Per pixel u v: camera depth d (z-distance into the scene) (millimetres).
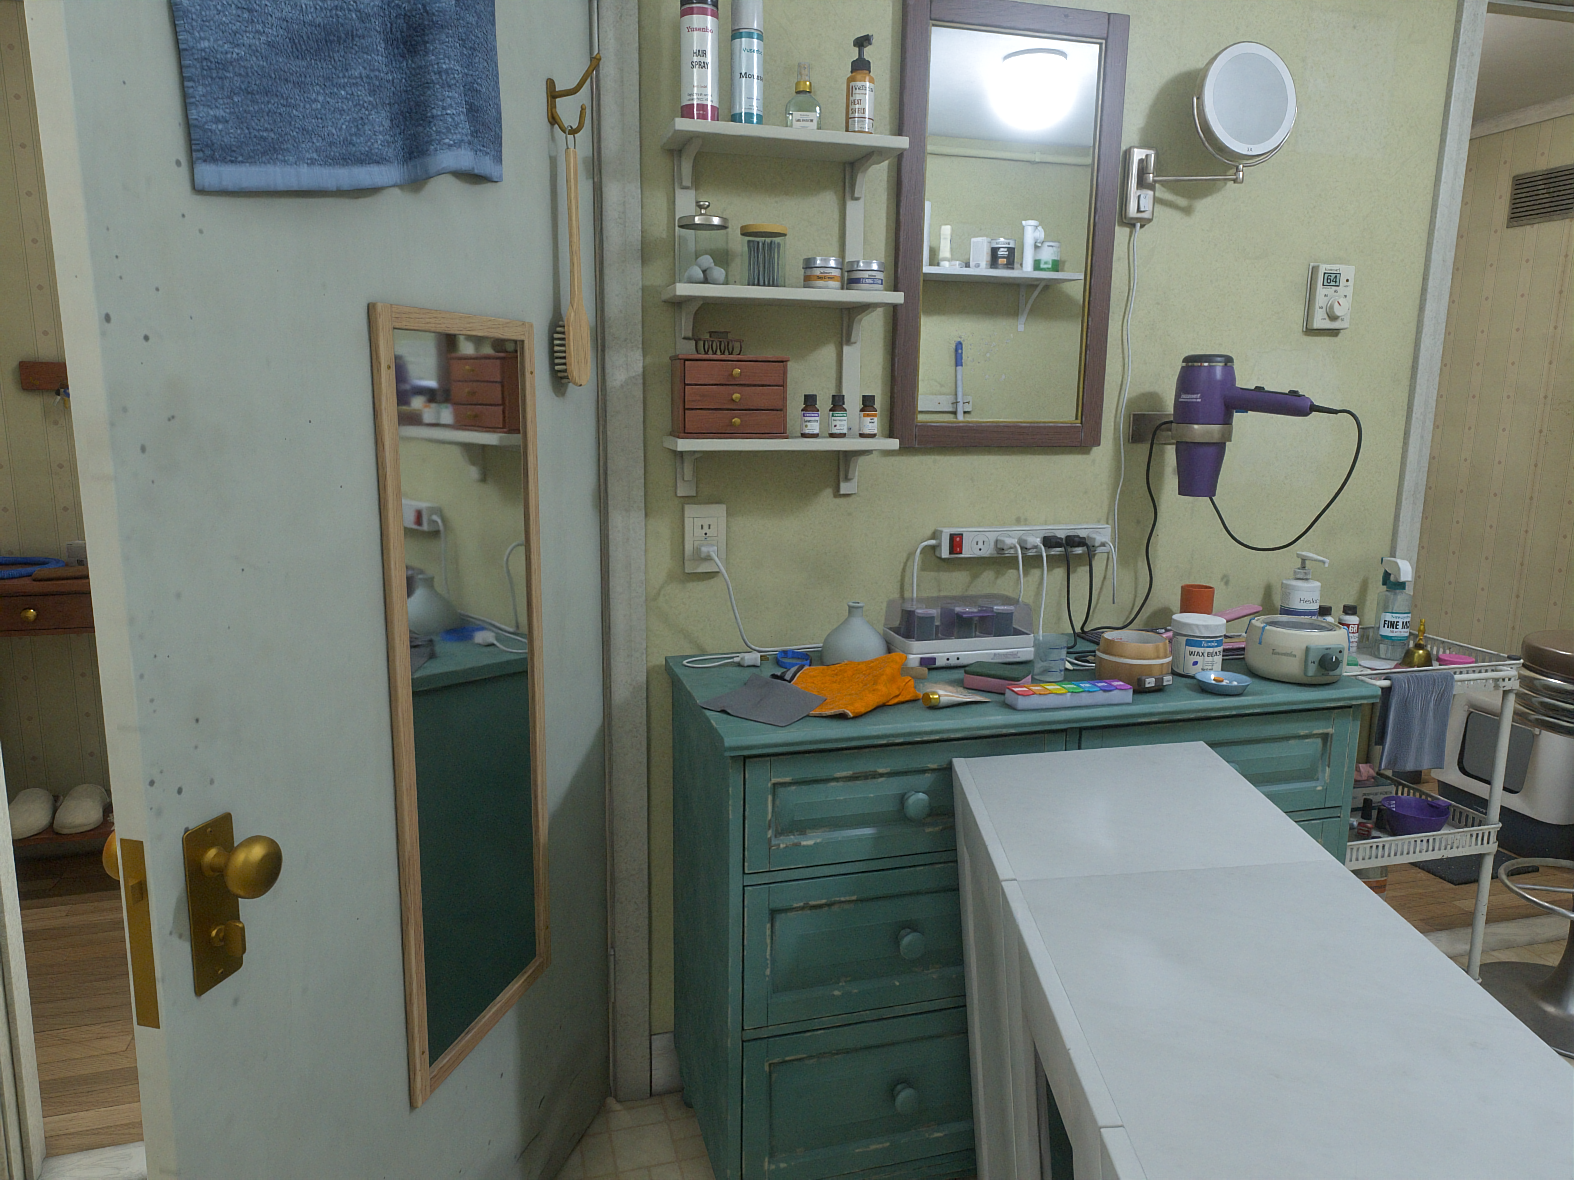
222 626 987
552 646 1619
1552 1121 737
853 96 1664
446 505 1313
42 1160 1791
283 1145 1111
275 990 1084
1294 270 2048
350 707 1169
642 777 1840
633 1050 1927
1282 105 1857
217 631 981
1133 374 1990
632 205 1673
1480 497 3765
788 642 1891
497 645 1450
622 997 1906
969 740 1514
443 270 1290
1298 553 2067
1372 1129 741
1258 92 1842
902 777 1502
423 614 1279
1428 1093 772
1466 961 2471
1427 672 1882
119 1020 2179
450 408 1309
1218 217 1983
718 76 1607
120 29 854
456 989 1403
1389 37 2017
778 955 1496
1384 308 2120
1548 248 3507
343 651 1152
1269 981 920
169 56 899
